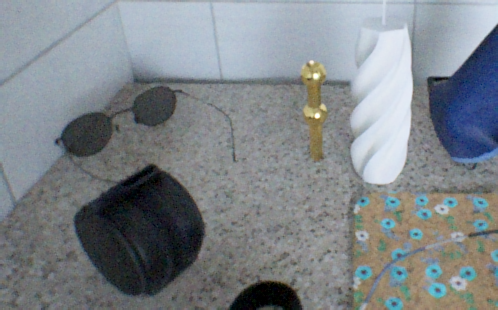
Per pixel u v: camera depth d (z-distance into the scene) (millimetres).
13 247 381
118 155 487
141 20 612
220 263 369
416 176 461
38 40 454
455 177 461
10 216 411
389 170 440
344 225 405
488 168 473
